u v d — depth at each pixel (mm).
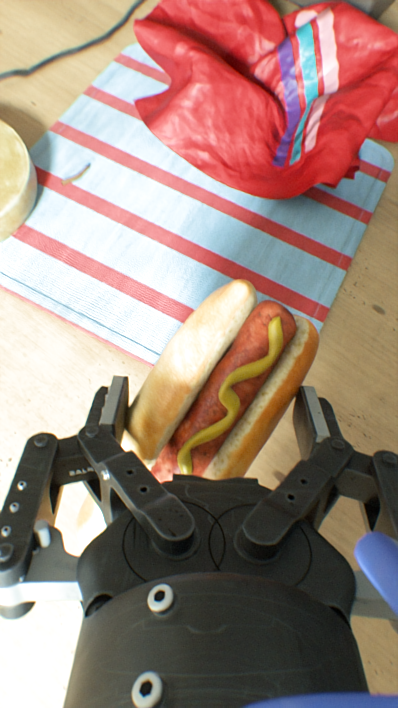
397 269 417
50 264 384
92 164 429
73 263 386
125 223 406
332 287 399
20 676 276
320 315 388
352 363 376
